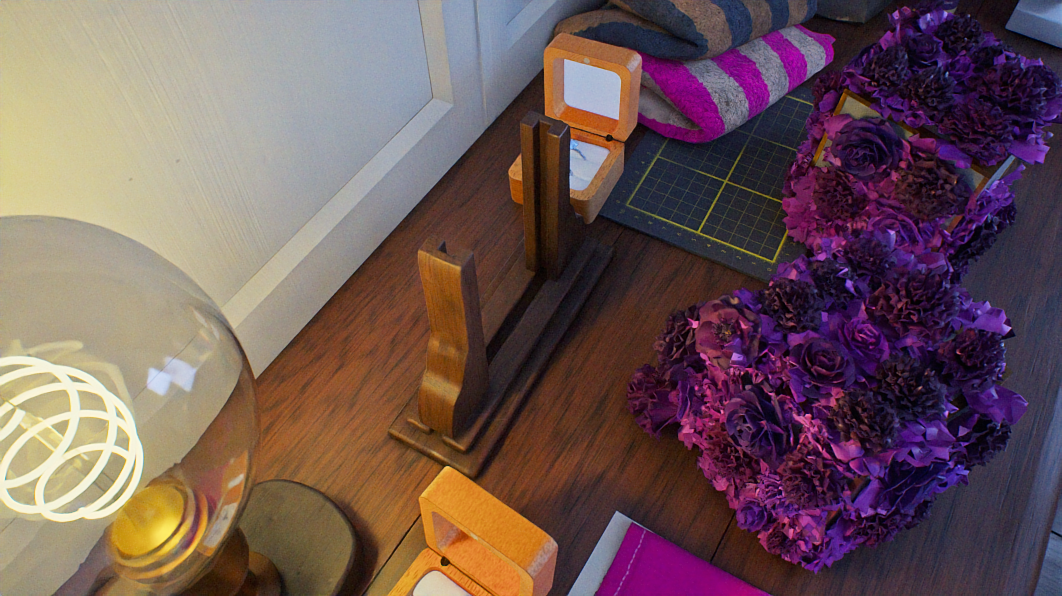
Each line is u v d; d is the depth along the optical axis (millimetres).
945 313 321
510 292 472
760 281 495
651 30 549
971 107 390
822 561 380
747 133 564
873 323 337
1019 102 394
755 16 550
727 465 365
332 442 437
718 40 529
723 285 493
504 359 446
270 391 456
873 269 348
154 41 312
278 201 420
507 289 473
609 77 514
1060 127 568
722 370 359
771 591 388
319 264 464
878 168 424
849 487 317
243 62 357
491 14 509
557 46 501
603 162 518
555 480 423
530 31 566
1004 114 402
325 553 378
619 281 496
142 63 312
